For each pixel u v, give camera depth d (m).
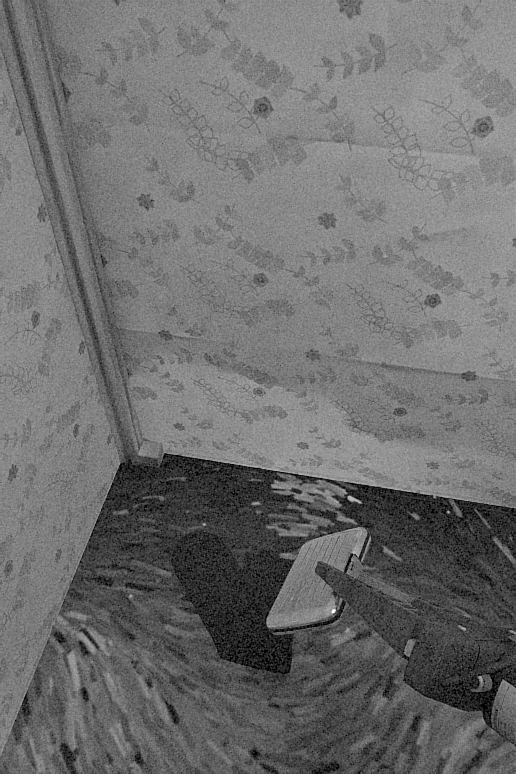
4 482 0.545
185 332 0.680
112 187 0.554
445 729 0.630
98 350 0.695
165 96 0.481
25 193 0.511
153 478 0.845
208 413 0.784
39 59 0.449
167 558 0.762
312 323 0.634
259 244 0.571
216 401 0.762
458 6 0.397
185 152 0.514
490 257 0.535
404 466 0.791
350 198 0.518
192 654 0.681
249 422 0.782
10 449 0.547
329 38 0.427
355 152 0.486
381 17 0.411
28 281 0.537
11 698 0.617
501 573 0.750
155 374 0.745
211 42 0.444
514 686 0.348
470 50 0.415
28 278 0.537
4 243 0.491
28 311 0.545
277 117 0.477
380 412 0.719
